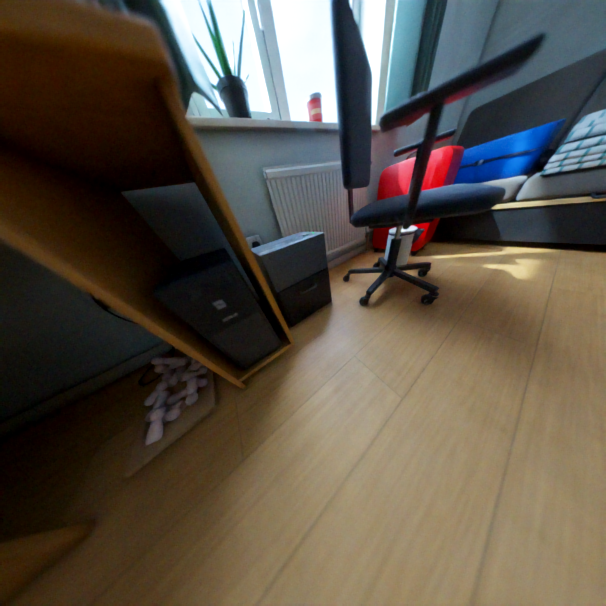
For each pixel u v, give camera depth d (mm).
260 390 500
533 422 315
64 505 362
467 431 324
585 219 696
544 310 525
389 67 733
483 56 1186
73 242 212
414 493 274
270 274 527
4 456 498
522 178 776
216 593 236
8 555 240
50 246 180
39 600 264
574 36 931
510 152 789
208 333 354
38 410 575
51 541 275
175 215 570
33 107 164
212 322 347
